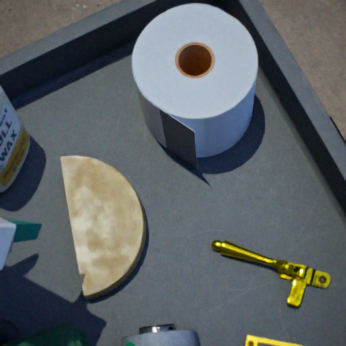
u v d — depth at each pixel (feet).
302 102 2.431
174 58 2.322
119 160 2.633
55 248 2.560
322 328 2.442
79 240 2.463
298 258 2.509
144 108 2.442
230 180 2.593
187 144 2.426
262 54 2.590
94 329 2.479
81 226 2.474
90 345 2.466
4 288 2.531
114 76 2.719
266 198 2.570
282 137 2.626
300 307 2.465
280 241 2.528
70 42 2.543
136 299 2.500
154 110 2.333
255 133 2.634
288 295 2.477
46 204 2.603
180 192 2.591
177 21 2.356
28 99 2.712
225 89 2.286
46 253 2.557
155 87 2.299
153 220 2.569
